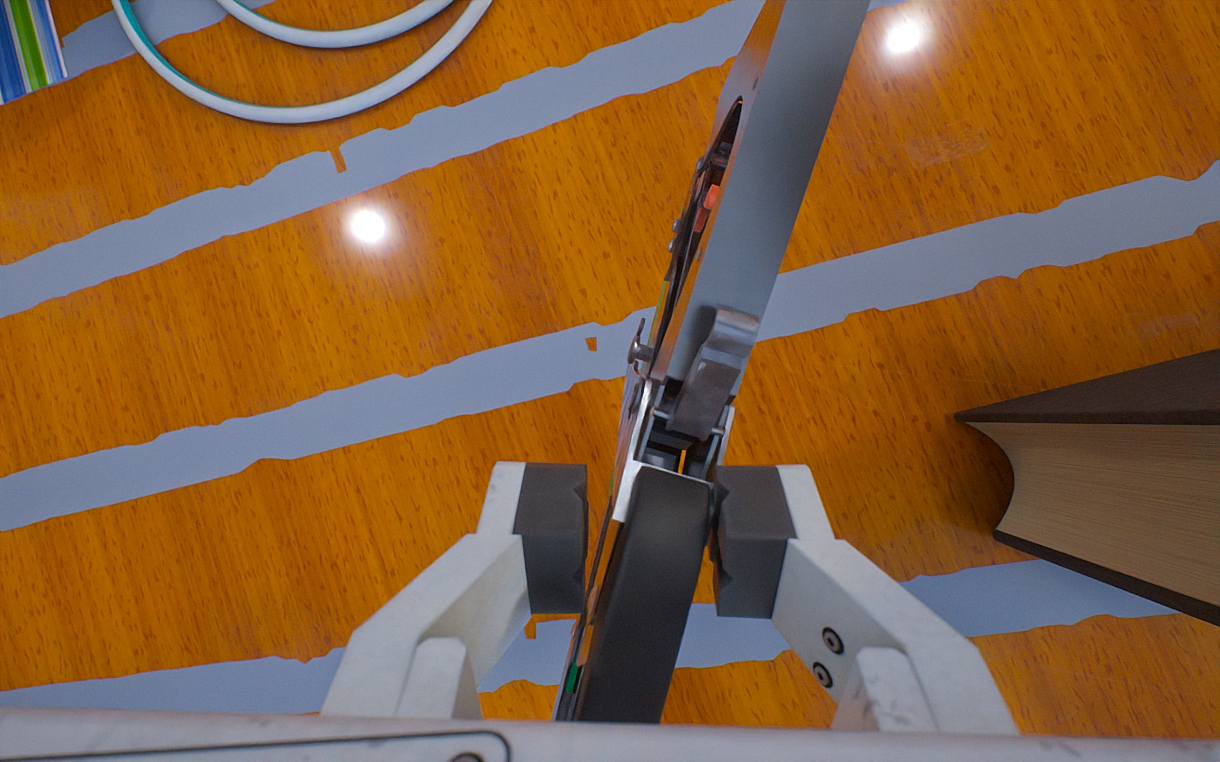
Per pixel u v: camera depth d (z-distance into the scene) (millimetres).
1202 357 210
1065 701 226
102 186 285
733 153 97
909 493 236
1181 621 223
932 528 234
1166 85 234
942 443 236
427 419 260
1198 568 144
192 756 56
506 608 90
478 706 79
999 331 236
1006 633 229
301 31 271
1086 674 225
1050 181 237
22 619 277
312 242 271
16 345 285
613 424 251
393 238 267
